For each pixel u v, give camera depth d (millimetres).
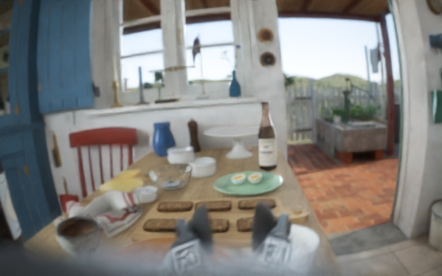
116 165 1418
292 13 3009
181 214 576
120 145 1328
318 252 408
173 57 1454
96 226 422
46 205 1365
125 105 1524
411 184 1420
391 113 3096
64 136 1419
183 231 175
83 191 1324
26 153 1273
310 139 4594
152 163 1105
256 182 764
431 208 1308
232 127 1246
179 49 1471
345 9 2936
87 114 1382
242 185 764
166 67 1494
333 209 2057
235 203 619
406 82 1417
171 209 586
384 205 1938
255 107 1303
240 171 920
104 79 1480
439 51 1140
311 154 3880
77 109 1383
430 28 1123
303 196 722
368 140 3124
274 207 569
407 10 1221
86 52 1260
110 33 1456
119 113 1366
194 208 589
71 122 1385
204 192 749
